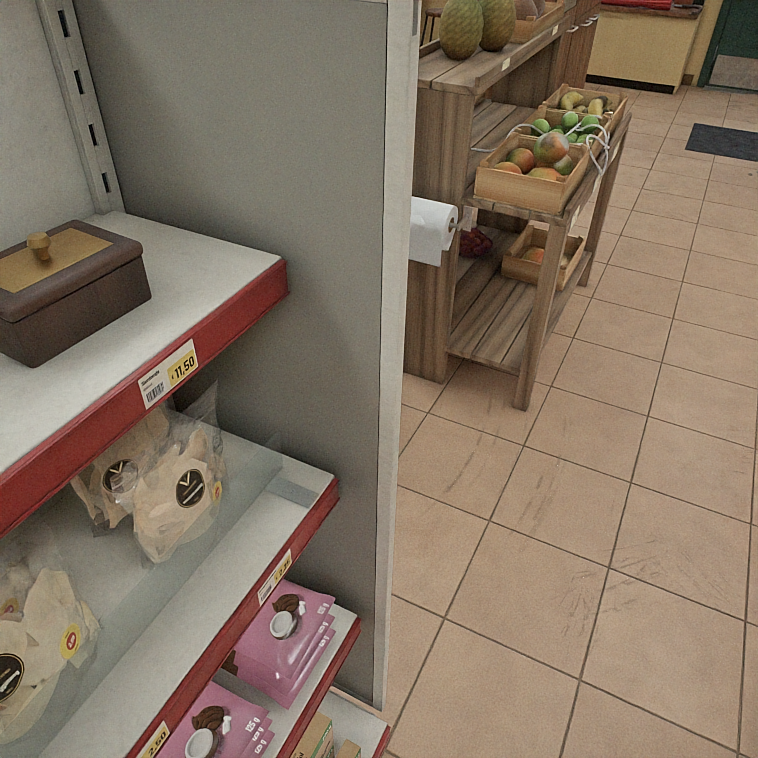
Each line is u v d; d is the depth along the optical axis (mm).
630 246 2919
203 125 594
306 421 780
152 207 688
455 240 1785
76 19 586
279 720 843
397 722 1291
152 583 615
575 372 2188
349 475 803
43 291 458
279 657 805
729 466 1858
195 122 596
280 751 815
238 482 771
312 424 778
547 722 1295
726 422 2006
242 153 592
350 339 666
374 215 564
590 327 2402
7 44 547
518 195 1643
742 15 4698
